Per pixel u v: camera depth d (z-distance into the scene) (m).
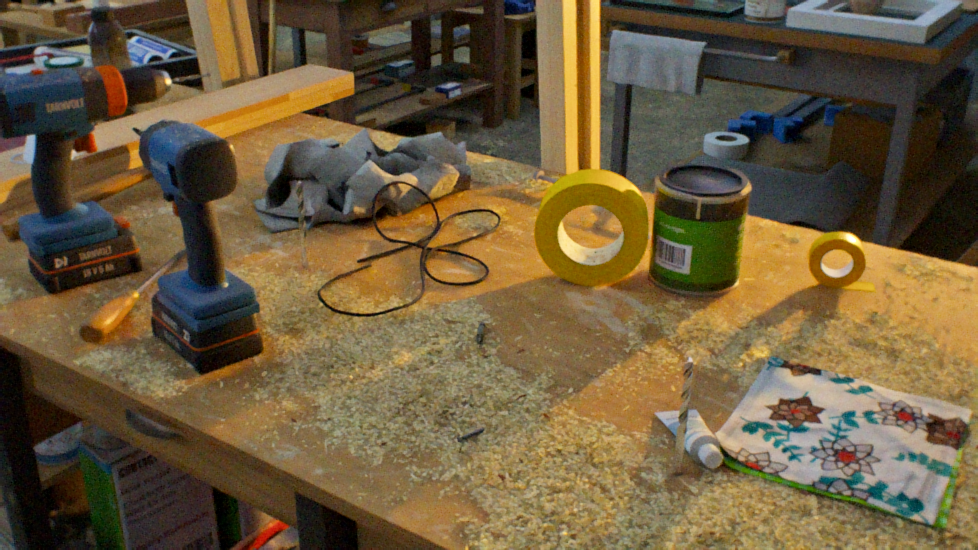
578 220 1.426
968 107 5.073
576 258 1.233
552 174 1.596
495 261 1.301
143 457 1.554
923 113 3.512
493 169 1.608
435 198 1.475
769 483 0.886
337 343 1.104
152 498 1.590
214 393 1.013
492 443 0.936
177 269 1.273
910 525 0.837
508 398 1.003
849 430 0.947
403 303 1.190
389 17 3.931
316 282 1.236
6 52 2.544
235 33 1.981
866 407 0.981
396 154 1.471
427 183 1.439
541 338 1.119
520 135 4.617
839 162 3.355
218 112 1.739
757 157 3.689
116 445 1.546
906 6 2.857
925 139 3.517
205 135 0.982
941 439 0.937
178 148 0.962
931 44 2.525
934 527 0.832
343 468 0.903
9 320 1.149
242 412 0.983
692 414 0.975
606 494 0.870
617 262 1.218
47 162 1.173
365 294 1.214
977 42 3.213
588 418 0.977
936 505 0.851
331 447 0.931
